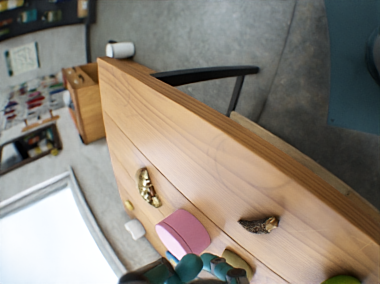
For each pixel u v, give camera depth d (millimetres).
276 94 836
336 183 562
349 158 622
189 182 262
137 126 329
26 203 771
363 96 335
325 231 118
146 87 257
